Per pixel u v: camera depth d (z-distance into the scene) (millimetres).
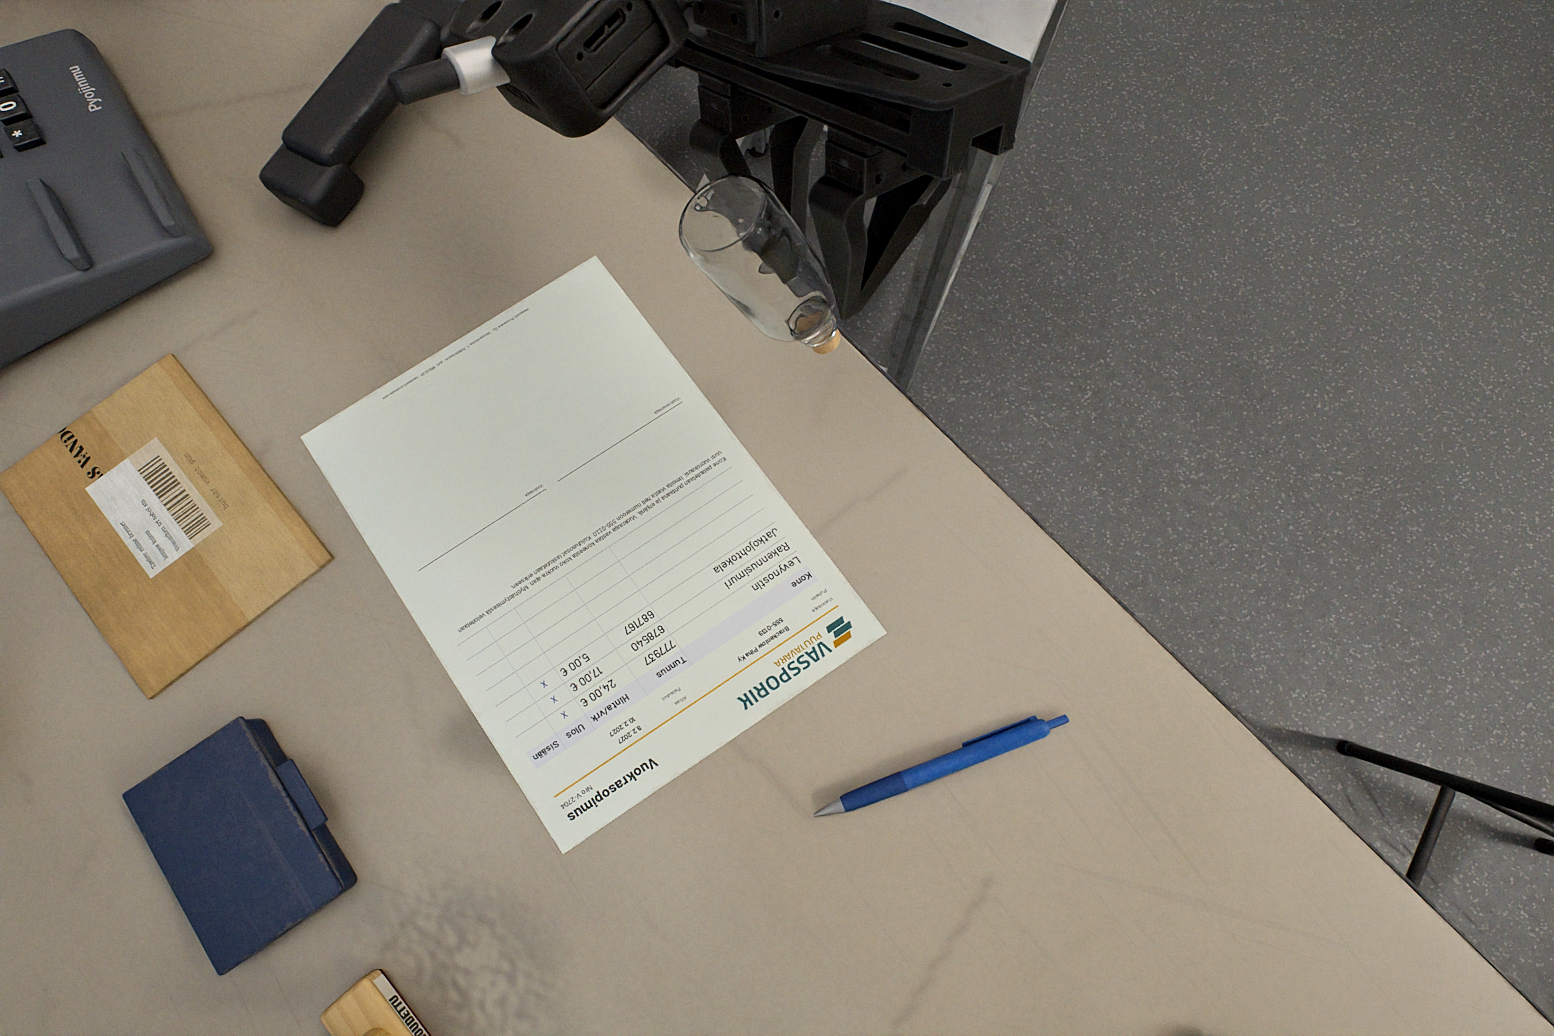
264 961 394
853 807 391
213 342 468
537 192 482
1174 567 1309
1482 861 1198
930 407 1383
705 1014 382
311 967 392
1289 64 1505
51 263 439
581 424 447
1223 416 1361
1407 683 1256
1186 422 1361
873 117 233
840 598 421
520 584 429
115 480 448
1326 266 1413
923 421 442
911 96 207
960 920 387
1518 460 1326
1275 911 382
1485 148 1452
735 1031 380
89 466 450
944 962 383
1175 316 1403
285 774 396
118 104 481
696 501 435
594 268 468
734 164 294
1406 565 1296
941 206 743
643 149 486
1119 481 1343
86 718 423
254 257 479
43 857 408
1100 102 1501
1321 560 1302
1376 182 1445
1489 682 1252
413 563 434
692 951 388
